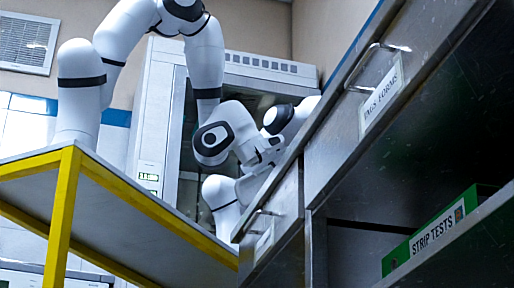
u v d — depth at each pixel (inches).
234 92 134.99
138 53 146.87
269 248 62.97
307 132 55.86
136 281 84.35
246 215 70.94
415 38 39.97
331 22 133.23
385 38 44.34
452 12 35.93
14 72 136.73
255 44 156.38
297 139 57.82
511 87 39.38
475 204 41.41
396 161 47.23
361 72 47.60
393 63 42.56
